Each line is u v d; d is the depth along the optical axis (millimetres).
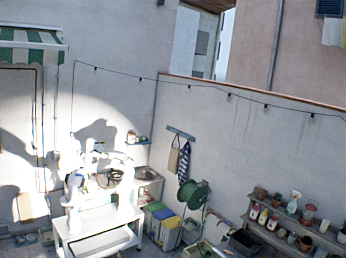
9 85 2297
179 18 9947
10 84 2301
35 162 2720
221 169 2603
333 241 1482
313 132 1762
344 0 3409
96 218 2564
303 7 4075
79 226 2360
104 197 2913
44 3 2254
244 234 2246
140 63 3241
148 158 3832
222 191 2603
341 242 1443
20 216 2723
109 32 2832
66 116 2819
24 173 2662
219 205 2647
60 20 2426
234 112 2419
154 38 3252
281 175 2016
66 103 2773
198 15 10523
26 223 2808
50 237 2863
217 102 2598
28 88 2439
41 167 2785
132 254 2911
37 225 2936
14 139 2488
